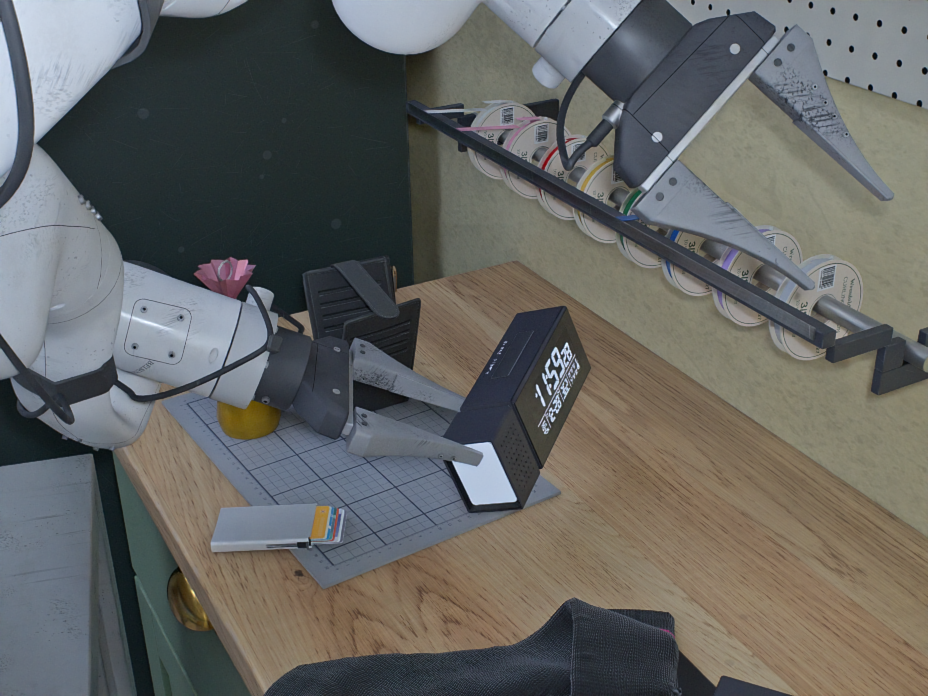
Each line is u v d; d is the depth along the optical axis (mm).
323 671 900
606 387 1288
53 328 808
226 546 1042
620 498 1110
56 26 362
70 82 377
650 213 678
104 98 1444
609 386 1289
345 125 1611
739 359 1231
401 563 1031
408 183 1693
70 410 798
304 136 1588
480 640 946
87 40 374
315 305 1206
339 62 1571
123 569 1721
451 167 1690
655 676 862
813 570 1016
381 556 1035
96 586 1082
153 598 1398
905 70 935
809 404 1154
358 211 1672
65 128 1436
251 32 1498
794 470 1146
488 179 1605
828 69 1004
